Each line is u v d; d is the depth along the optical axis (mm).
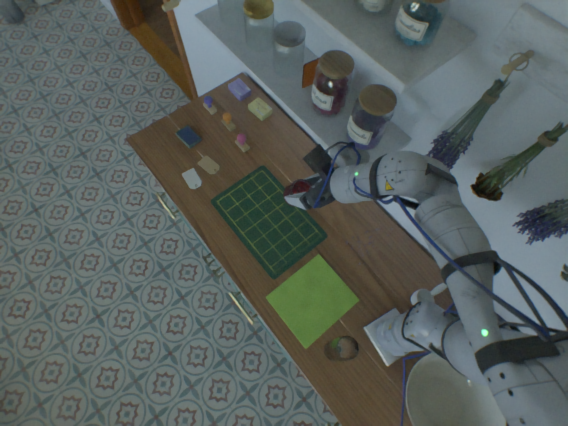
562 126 594
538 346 345
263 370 1766
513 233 818
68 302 1884
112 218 2090
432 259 1164
